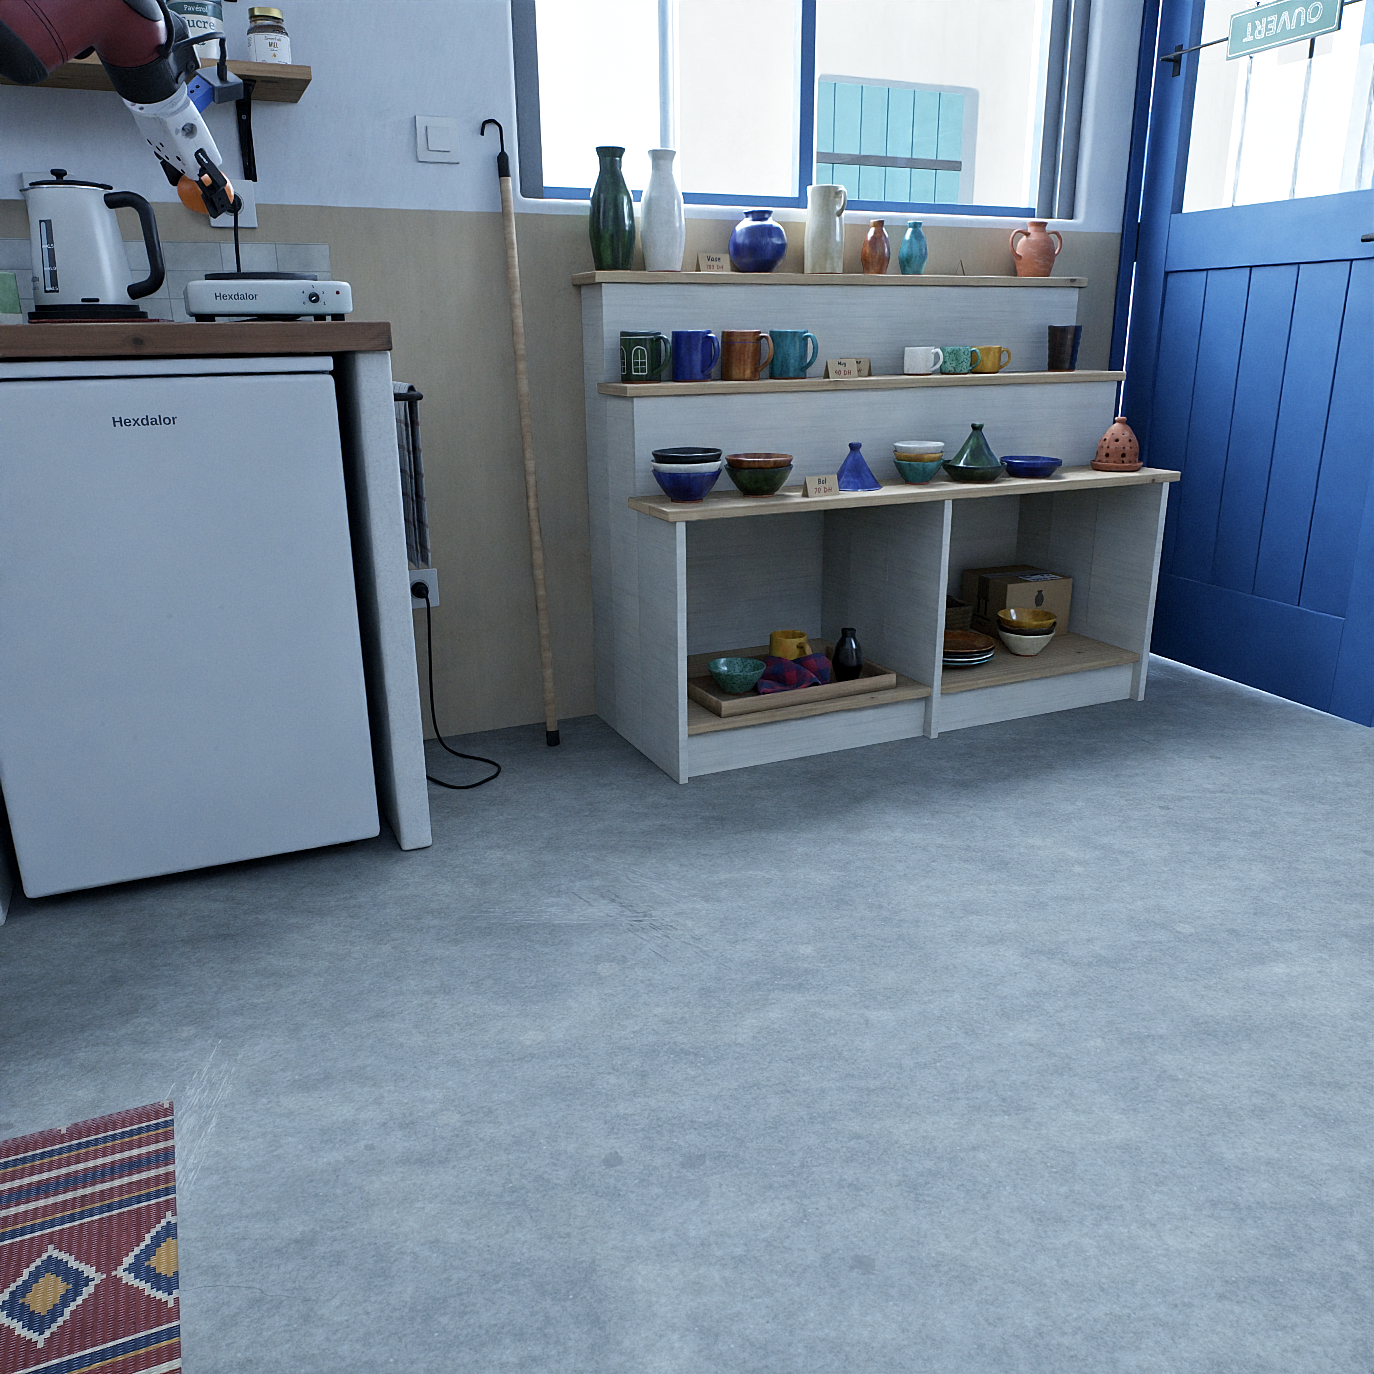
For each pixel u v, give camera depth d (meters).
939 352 2.551
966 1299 1.068
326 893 1.864
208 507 1.708
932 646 2.488
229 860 1.870
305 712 1.854
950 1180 1.219
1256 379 2.729
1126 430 2.616
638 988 1.584
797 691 2.388
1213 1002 1.535
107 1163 1.250
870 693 2.473
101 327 1.578
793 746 2.425
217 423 1.682
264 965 1.651
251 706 1.815
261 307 1.784
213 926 1.762
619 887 1.875
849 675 2.506
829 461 2.463
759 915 1.780
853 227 2.660
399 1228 1.161
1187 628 3.016
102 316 1.817
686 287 2.388
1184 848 1.993
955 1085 1.373
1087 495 2.843
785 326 2.506
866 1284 1.086
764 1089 1.370
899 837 2.049
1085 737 2.541
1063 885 1.865
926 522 2.447
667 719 2.311
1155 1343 1.018
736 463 2.229
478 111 2.254
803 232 2.612
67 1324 1.045
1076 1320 1.043
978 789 2.259
